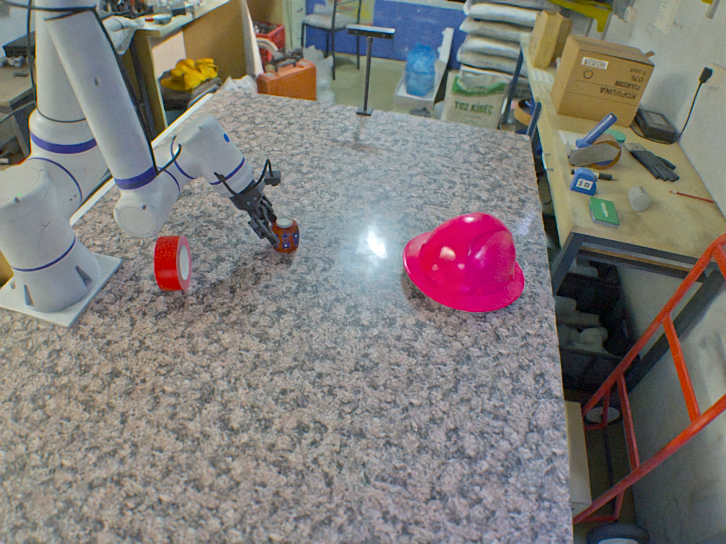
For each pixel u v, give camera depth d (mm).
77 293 960
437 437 812
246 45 3232
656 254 1190
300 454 774
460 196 1370
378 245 1184
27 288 921
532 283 1116
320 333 968
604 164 1374
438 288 1027
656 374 1510
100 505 677
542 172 2337
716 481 1069
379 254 1159
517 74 2790
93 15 639
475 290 1025
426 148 1570
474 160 1533
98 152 983
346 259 1139
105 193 1285
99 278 1025
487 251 991
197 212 1241
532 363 941
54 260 897
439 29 4060
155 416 803
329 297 1044
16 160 1844
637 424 1560
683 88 1615
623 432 1642
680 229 1192
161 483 716
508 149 1610
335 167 1444
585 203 1245
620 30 2363
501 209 1336
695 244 1147
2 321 925
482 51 3337
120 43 1974
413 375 906
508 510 720
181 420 802
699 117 1481
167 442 769
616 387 1701
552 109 1711
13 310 942
